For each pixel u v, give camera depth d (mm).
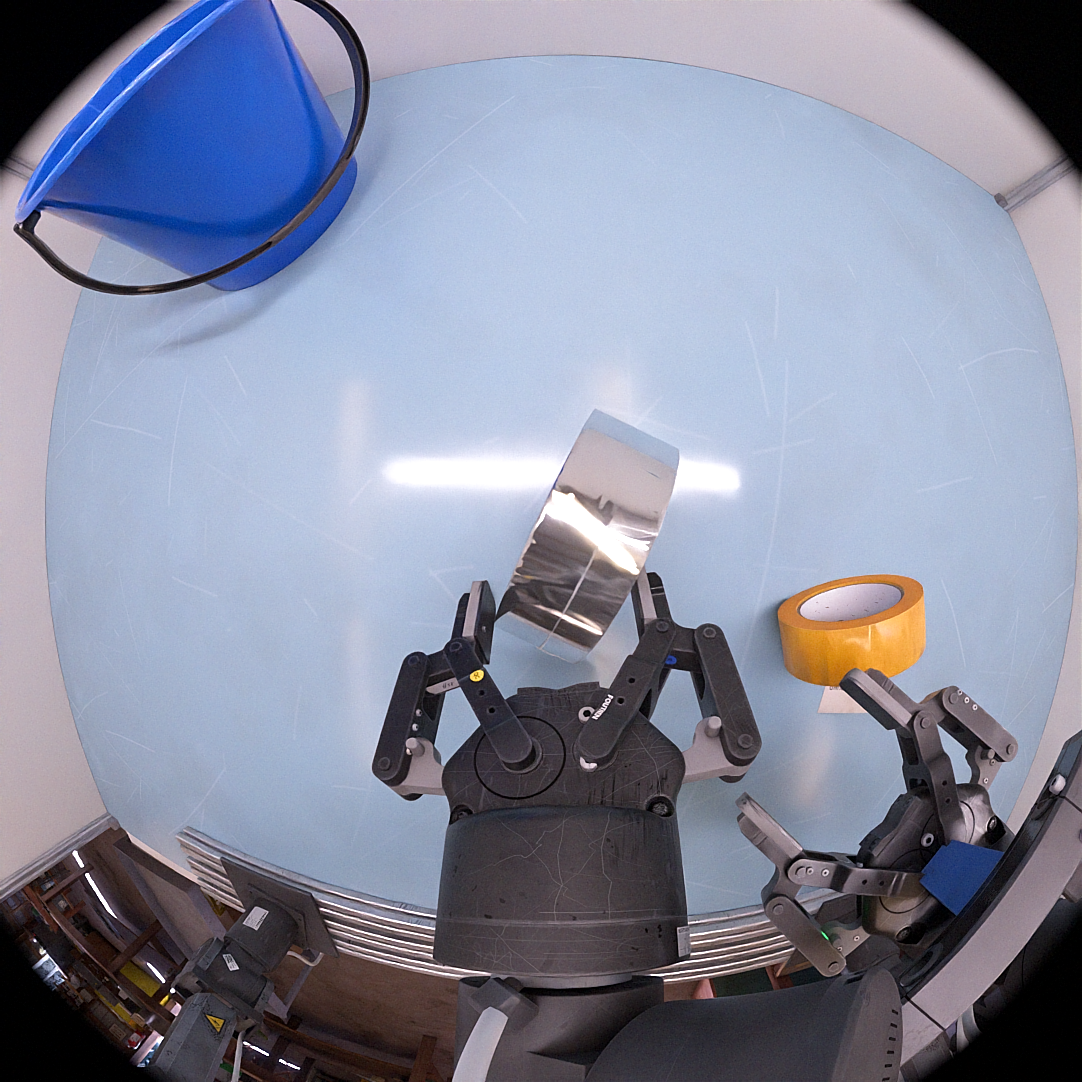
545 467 309
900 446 286
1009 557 279
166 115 89
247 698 341
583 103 282
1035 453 265
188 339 324
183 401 328
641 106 278
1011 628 282
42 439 339
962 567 286
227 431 326
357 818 341
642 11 189
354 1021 1446
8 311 196
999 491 276
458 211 299
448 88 288
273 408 321
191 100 93
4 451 262
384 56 250
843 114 252
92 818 354
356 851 345
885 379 283
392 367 312
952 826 92
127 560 346
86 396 342
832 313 283
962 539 285
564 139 287
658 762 125
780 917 114
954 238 255
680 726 314
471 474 313
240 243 247
